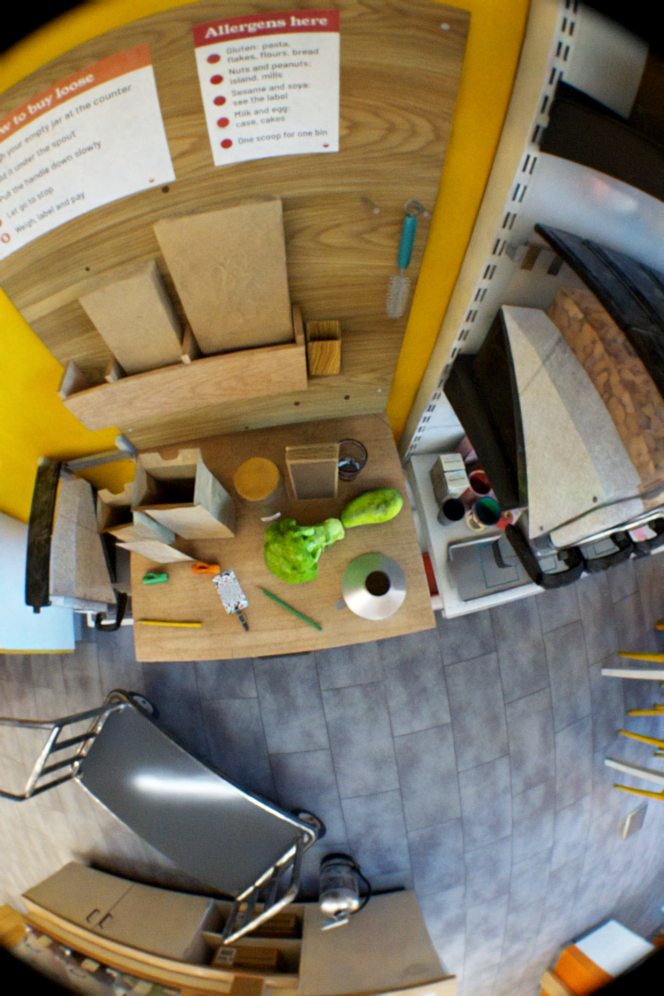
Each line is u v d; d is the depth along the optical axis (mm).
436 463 945
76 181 201
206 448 825
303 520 765
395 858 1073
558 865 915
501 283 448
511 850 1031
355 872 960
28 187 167
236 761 1278
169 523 617
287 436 838
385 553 742
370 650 1489
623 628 1484
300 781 1253
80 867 756
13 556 1042
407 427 965
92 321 382
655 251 308
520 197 297
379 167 290
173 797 962
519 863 979
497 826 1113
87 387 539
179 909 691
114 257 334
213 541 744
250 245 359
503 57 107
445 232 414
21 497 942
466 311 506
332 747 1322
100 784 936
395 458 822
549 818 1090
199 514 583
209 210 299
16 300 314
